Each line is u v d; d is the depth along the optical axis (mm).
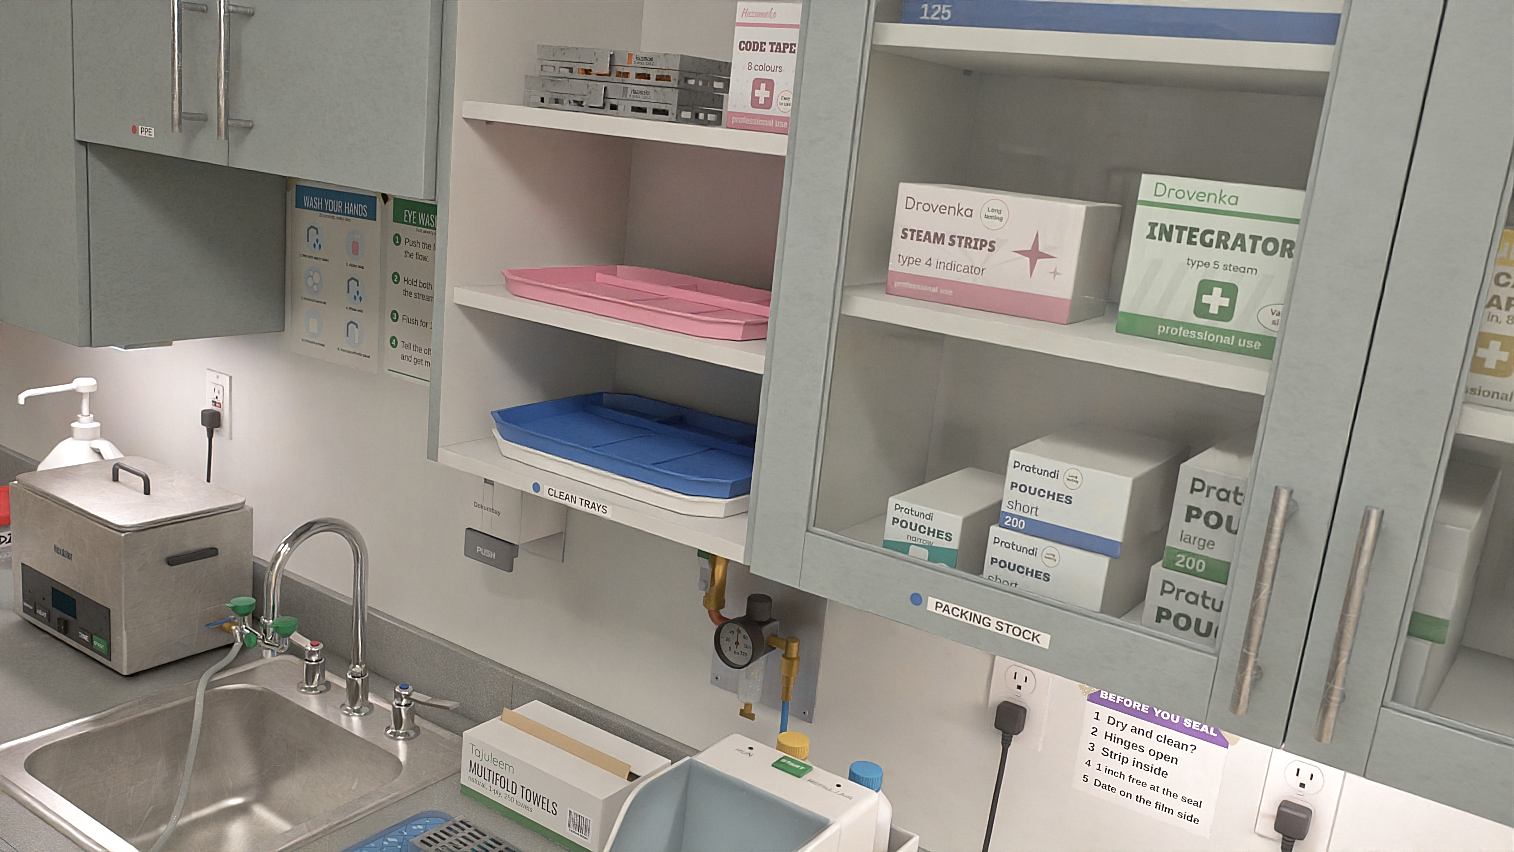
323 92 1424
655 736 1715
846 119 1056
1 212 1867
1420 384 842
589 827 1583
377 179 1394
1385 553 869
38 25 1740
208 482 2217
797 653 1525
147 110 1622
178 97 1514
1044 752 1407
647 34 1553
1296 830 1235
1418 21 814
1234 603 931
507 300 1350
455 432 1444
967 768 1466
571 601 1790
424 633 1963
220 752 1953
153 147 1626
